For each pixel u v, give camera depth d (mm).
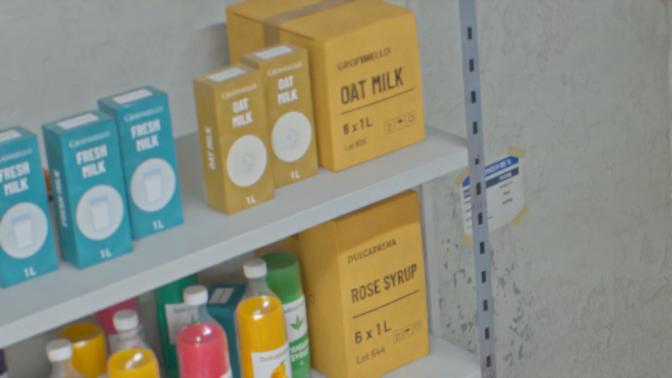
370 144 2939
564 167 3801
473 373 3125
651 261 4078
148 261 2635
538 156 3739
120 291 2581
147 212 2705
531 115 3694
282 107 2826
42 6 2875
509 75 3621
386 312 3093
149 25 3019
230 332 2952
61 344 2621
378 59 2902
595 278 3962
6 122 2885
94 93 2981
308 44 2857
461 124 3566
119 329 2693
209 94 2705
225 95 2709
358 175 2894
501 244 3732
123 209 2637
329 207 2805
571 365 3983
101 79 2984
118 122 2631
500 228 3718
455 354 3191
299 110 2849
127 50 3003
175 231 2730
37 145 2547
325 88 2855
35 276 2601
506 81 3620
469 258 3679
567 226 3856
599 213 3915
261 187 2801
